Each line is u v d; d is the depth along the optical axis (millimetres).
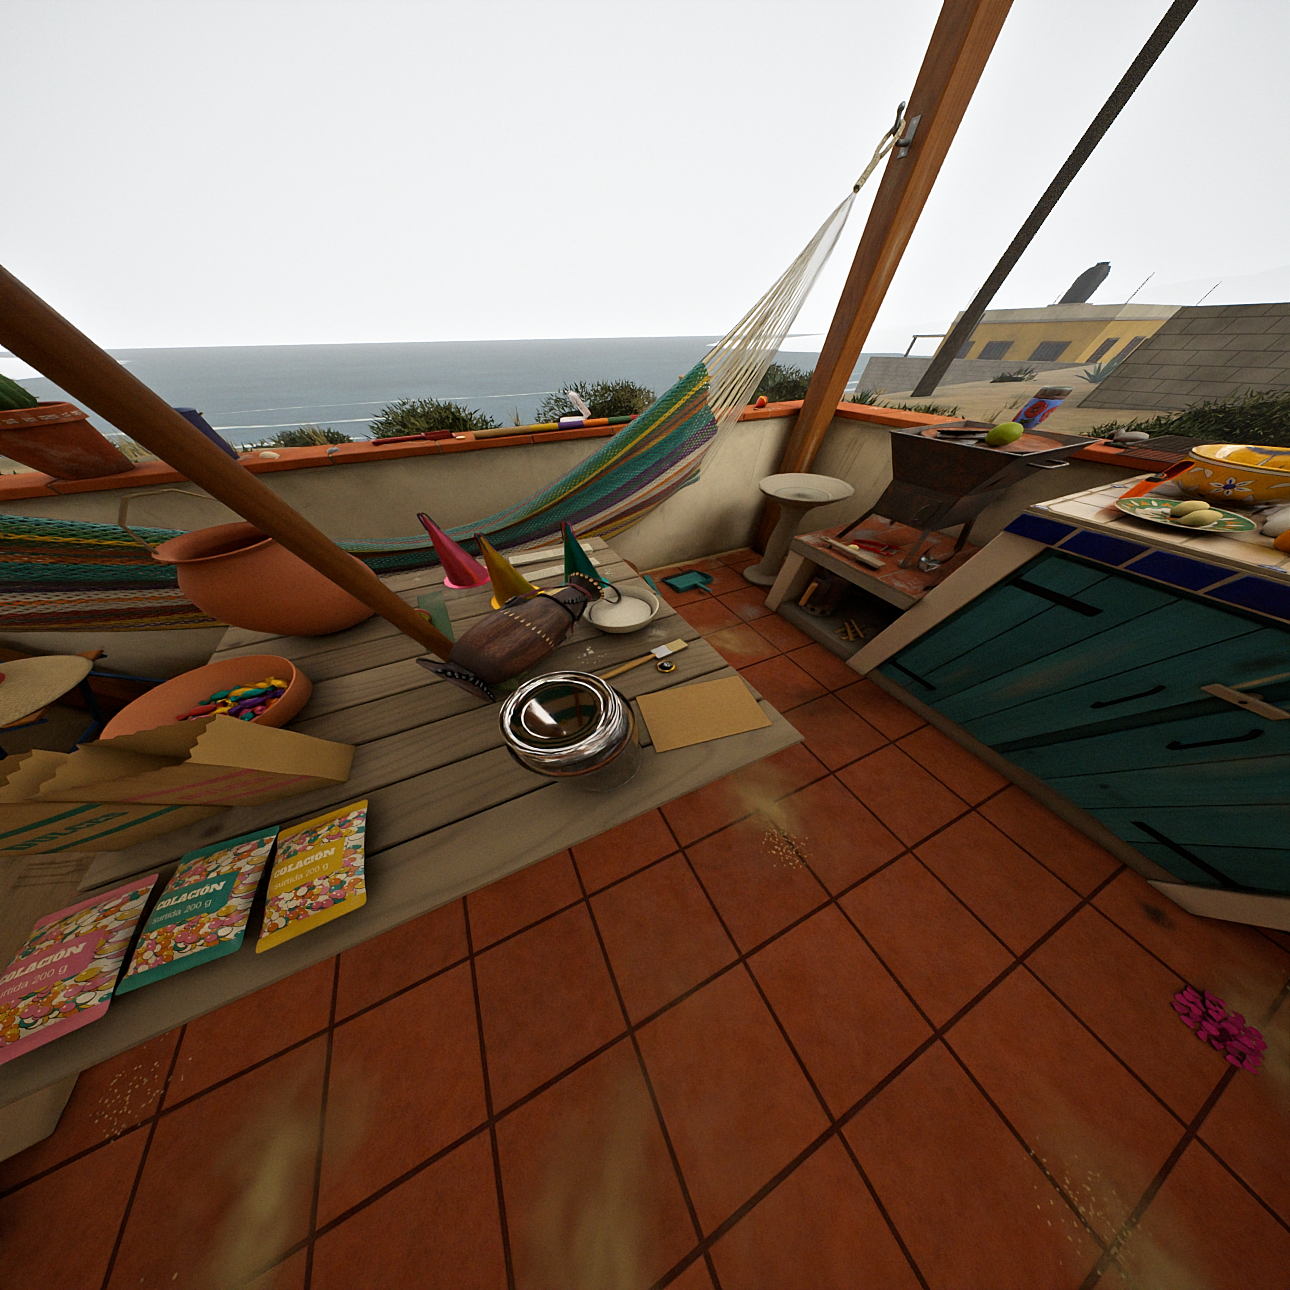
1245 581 501
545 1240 502
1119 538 586
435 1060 629
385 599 363
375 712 446
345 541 867
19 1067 231
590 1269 486
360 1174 544
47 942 257
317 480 976
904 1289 473
